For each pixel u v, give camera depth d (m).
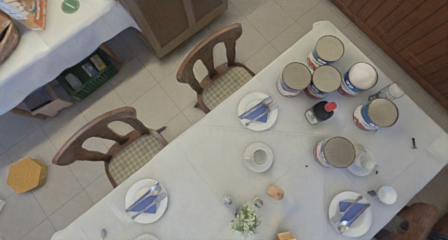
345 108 1.201
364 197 1.112
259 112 1.174
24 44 1.286
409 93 1.990
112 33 1.481
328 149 1.028
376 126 1.064
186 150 1.163
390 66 2.041
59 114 1.977
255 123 1.174
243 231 0.882
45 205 1.829
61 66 1.432
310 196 1.114
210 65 1.424
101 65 1.973
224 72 1.559
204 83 1.545
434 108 1.962
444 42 1.631
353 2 1.991
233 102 1.212
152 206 1.088
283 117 1.194
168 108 1.980
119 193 1.124
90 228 1.093
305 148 1.160
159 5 1.471
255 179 1.132
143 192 1.116
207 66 1.408
